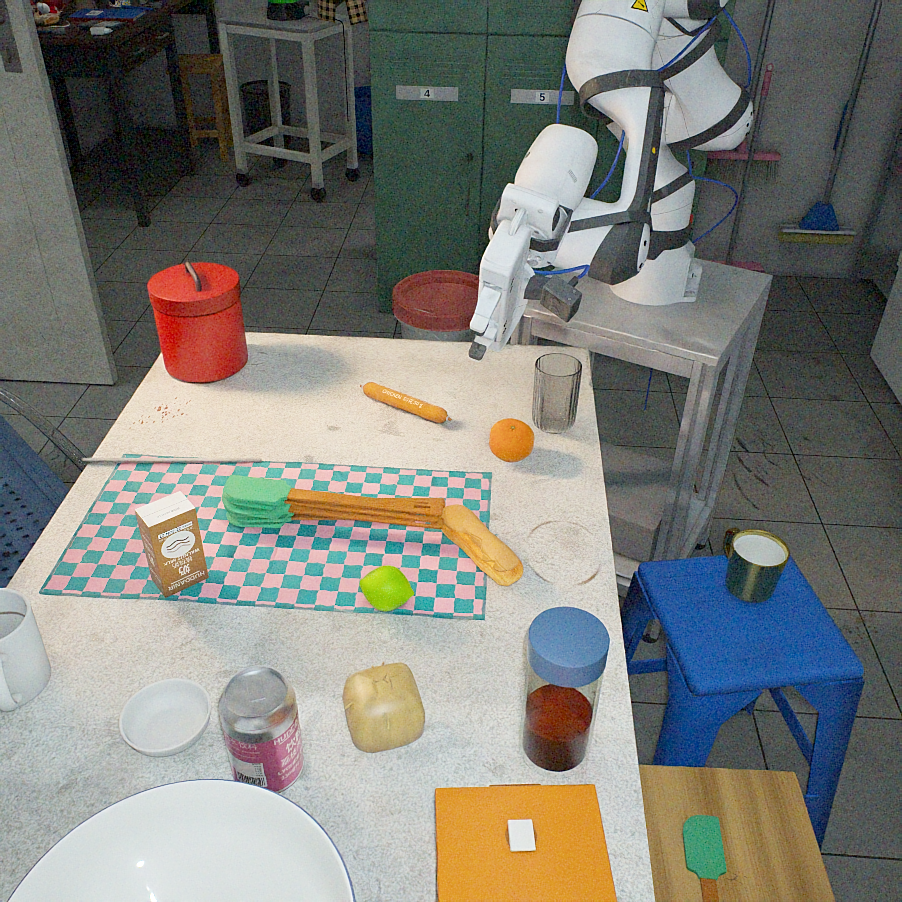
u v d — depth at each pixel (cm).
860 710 179.9
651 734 174.6
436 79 268.8
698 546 217.5
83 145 450.4
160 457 122.3
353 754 84.7
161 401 134.0
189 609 99.6
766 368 289.7
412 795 81.2
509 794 74.0
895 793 164.8
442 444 125.9
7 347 269.5
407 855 76.6
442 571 104.8
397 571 97.9
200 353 134.7
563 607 78.7
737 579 139.3
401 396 131.4
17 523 195.9
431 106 273.5
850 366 291.5
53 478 208.2
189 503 97.7
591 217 112.8
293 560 106.0
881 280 317.3
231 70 388.1
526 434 120.4
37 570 104.3
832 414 268.1
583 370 143.0
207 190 415.5
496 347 112.3
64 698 89.5
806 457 250.1
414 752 84.9
